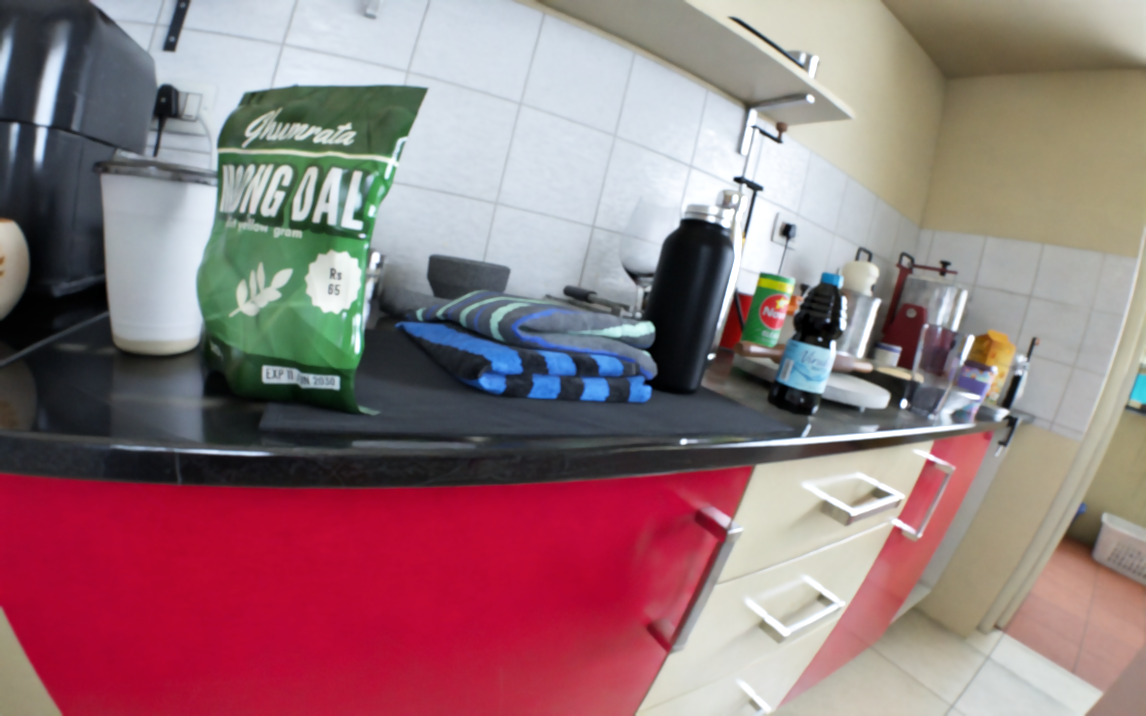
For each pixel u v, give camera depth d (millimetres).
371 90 205
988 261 1264
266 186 199
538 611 331
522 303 392
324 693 266
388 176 201
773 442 359
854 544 605
